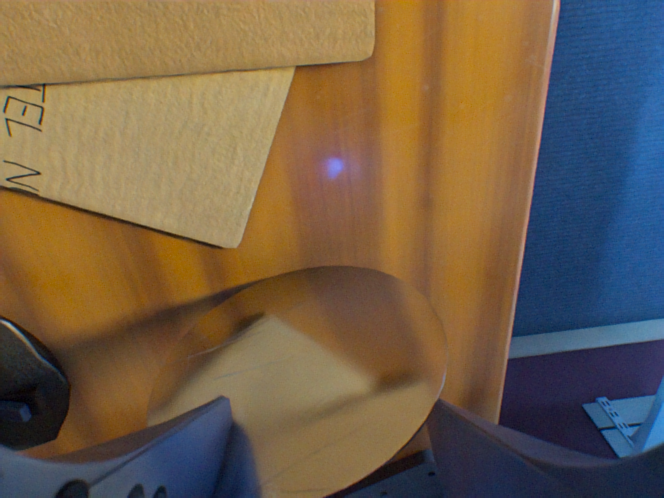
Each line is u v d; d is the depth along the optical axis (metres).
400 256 0.221
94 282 0.215
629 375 1.159
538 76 0.181
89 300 0.220
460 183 0.203
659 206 1.109
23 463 0.051
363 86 0.177
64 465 0.059
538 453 0.079
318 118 0.183
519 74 0.180
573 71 0.921
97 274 0.213
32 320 0.224
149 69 0.160
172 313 0.228
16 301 0.217
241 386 0.159
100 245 0.205
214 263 0.215
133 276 0.215
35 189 0.184
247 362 0.169
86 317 0.226
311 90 0.177
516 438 0.091
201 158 0.183
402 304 0.179
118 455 0.075
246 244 0.211
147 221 0.196
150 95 0.169
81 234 0.201
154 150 0.180
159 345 0.239
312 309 0.189
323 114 0.182
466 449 0.106
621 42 0.898
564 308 1.263
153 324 0.231
